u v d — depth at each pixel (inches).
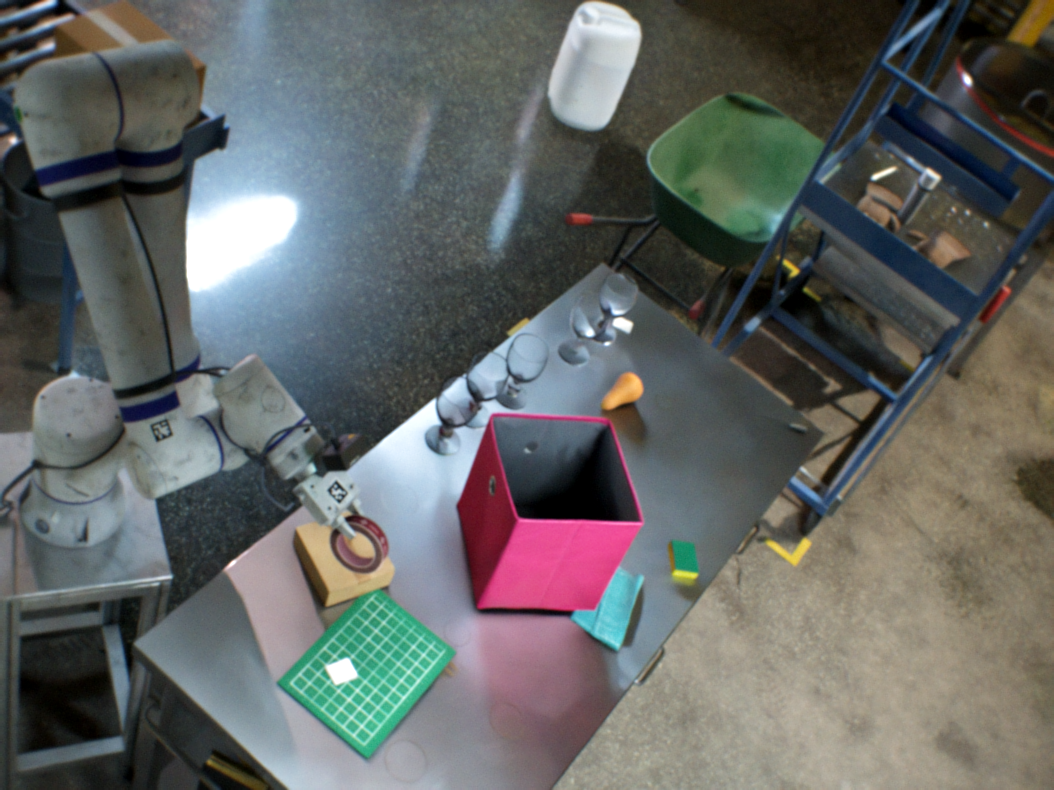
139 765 103.05
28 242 143.51
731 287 195.71
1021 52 194.91
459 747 92.75
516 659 99.14
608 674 101.03
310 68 196.60
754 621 154.68
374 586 98.20
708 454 120.65
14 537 93.15
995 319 190.98
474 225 185.29
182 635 91.31
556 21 229.14
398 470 107.31
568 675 99.75
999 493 185.05
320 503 82.39
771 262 203.29
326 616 96.11
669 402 123.50
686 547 110.97
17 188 147.46
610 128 212.81
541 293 180.51
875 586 165.03
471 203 188.29
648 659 103.21
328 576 95.75
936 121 186.88
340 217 177.02
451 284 175.62
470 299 174.93
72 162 75.82
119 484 97.21
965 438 190.65
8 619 92.50
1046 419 200.30
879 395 180.02
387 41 207.95
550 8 231.36
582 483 107.15
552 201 194.94
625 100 219.82
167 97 79.37
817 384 187.48
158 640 90.47
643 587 107.81
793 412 128.50
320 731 90.04
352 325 164.54
